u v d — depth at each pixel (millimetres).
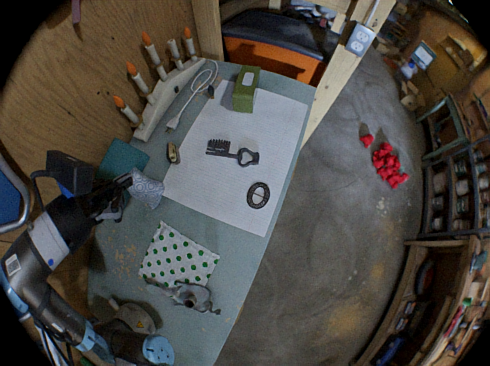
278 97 484
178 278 359
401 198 1349
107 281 333
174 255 371
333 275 1173
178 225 389
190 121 452
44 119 118
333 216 1279
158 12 234
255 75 408
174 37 366
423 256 1007
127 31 201
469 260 356
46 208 86
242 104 420
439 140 1262
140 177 271
